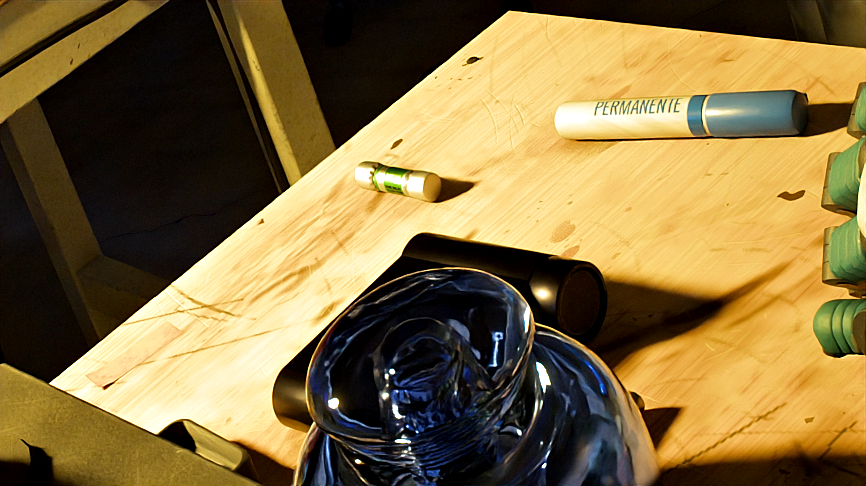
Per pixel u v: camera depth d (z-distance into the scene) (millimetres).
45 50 1633
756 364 742
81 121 3625
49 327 2962
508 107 1009
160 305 990
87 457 610
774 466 690
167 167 3276
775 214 821
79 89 3773
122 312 2340
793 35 2731
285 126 1782
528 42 1064
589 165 922
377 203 982
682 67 965
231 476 566
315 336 898
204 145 3286
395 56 3254
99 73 3799
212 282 987
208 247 2957
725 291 790
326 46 3419
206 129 3340
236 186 3096
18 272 3180
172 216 3105
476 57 1074
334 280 934
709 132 887
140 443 603
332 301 918
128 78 3708
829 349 637
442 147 1003
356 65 3293
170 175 3243
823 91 889
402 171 969
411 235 939
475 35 3186
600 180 906
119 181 3314
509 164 957
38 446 629
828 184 648
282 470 818
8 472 614
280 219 1013
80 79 3817
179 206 3125
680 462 713
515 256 813
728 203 844
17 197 3450
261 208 2990
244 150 3198
